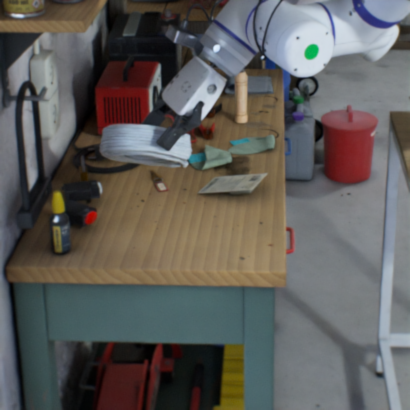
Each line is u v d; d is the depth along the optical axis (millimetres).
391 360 2596
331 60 5555
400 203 3795
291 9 1622
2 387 1697
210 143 2213
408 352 2855
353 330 2966
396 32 2001
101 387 2167
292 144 3939
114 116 2223
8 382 1742
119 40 2436
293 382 2722
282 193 1960
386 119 4659
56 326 1756
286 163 3972
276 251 1733
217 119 2357
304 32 1562
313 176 4040
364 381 2725
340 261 3367
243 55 1711
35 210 1709
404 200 3820
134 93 2200
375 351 2861
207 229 1815
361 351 2862
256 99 2491
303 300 3129
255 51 1726
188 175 2047
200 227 1822
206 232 1803
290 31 1566
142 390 2168
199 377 2368
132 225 1832
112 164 2104
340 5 1651
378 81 5195
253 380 1771
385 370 2554
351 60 5552
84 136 2259
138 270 1677
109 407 2121
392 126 2433
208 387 2368
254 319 1724
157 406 2301
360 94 5001
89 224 1837
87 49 2438
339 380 2730
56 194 1691
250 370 1764
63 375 2208
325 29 1582
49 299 1736
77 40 2309
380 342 2675
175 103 1725
